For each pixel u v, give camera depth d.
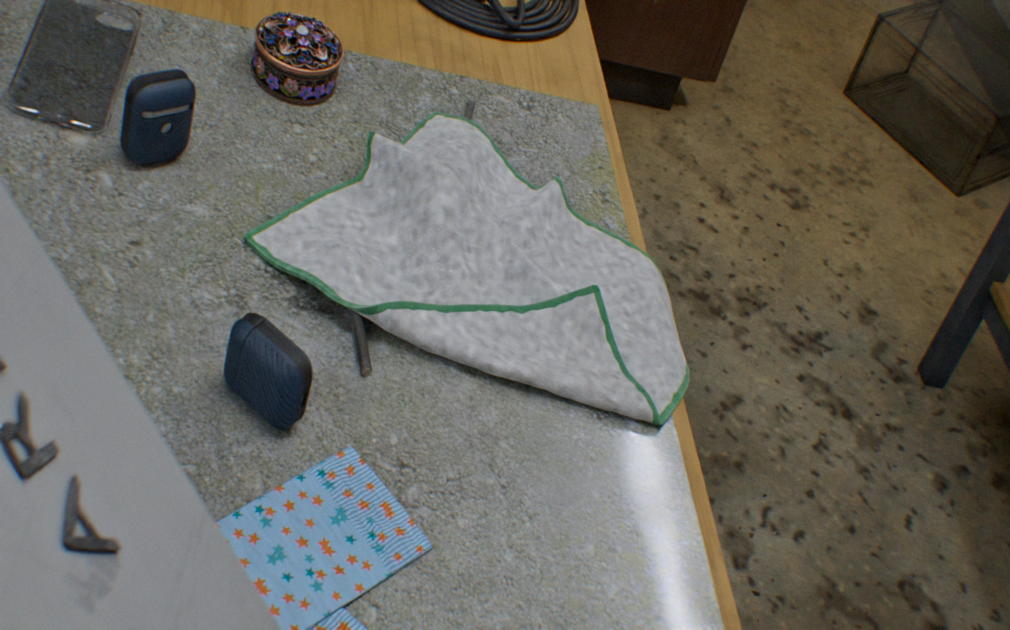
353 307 0.933
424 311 0.951
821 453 2.376
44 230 0.927
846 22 3.488
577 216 1.104
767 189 2.878
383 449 0.885
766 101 3.117
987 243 2.453
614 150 1.193
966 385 2.625
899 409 2.519
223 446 0.849
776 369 2.493
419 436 0.901
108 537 0.133
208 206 0.990
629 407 0.964
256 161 1.039
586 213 1.117
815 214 2.867
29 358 0.138
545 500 0.896
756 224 2.781
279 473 0.847
